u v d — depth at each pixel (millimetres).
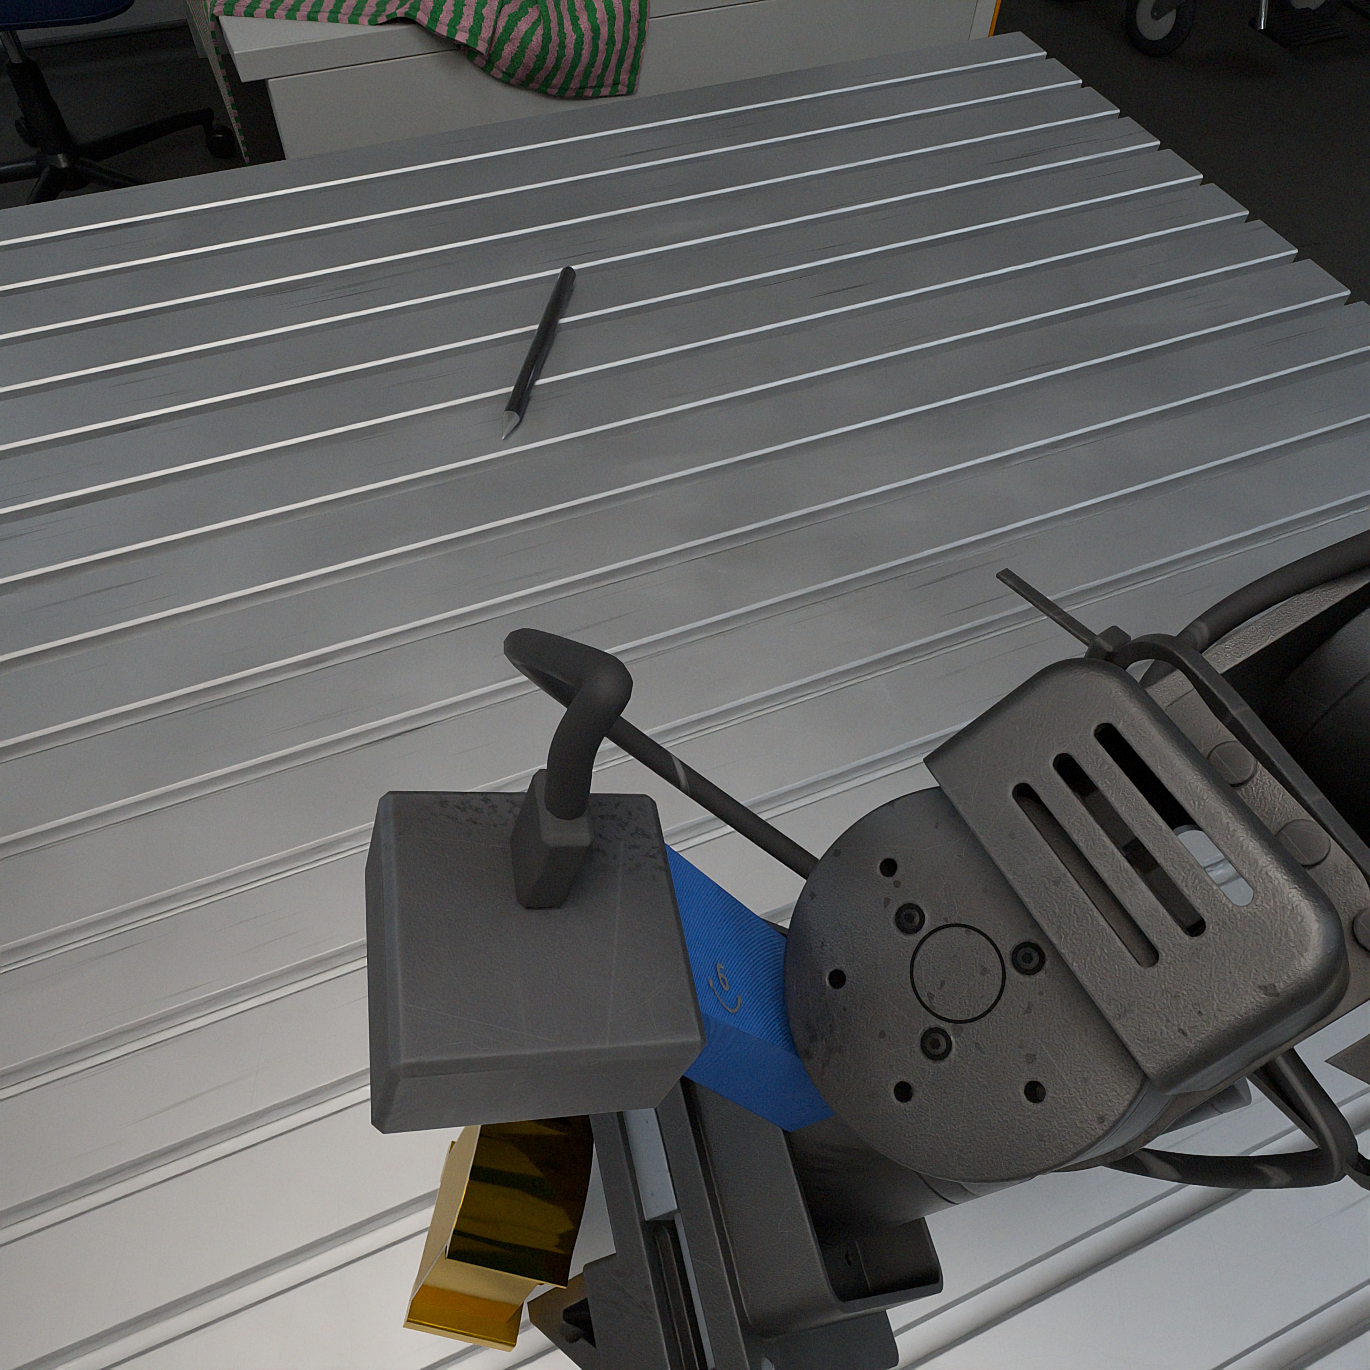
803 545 523
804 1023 173
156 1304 331
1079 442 585
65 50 2321
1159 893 157
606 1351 221
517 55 967
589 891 158
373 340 603
